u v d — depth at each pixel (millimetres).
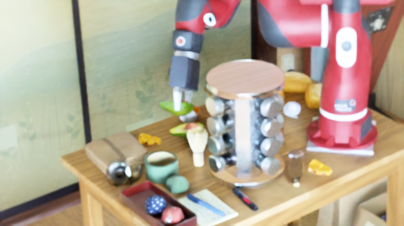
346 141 2908
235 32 4238
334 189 2839
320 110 2930
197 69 2956
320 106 2924
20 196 3935
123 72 3966
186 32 2866
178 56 2875
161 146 2964
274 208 2664
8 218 3931
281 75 2688
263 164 2707
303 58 4525
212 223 2599
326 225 3706
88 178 2818
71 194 4073
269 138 2682
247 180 2743
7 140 3799
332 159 2870
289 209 2755
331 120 2895
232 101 2651
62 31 3764
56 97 3861
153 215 2639
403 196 3055
